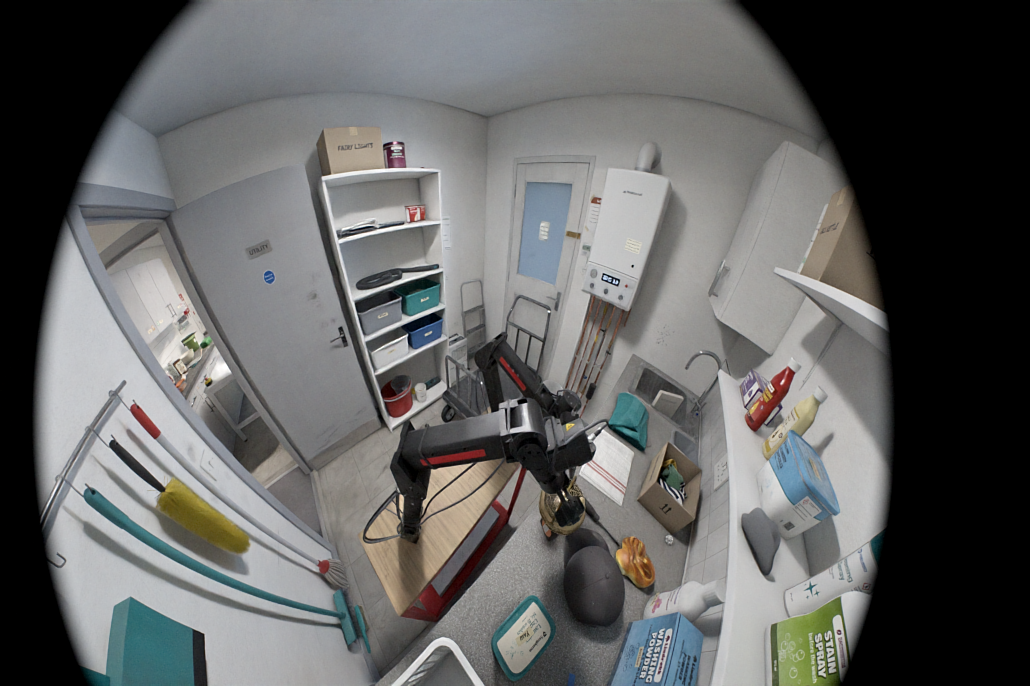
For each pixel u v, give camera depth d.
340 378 1.662
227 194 0.638
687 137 0.613
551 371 2.253
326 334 1.421
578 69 0.670
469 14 0.432
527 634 0.420
